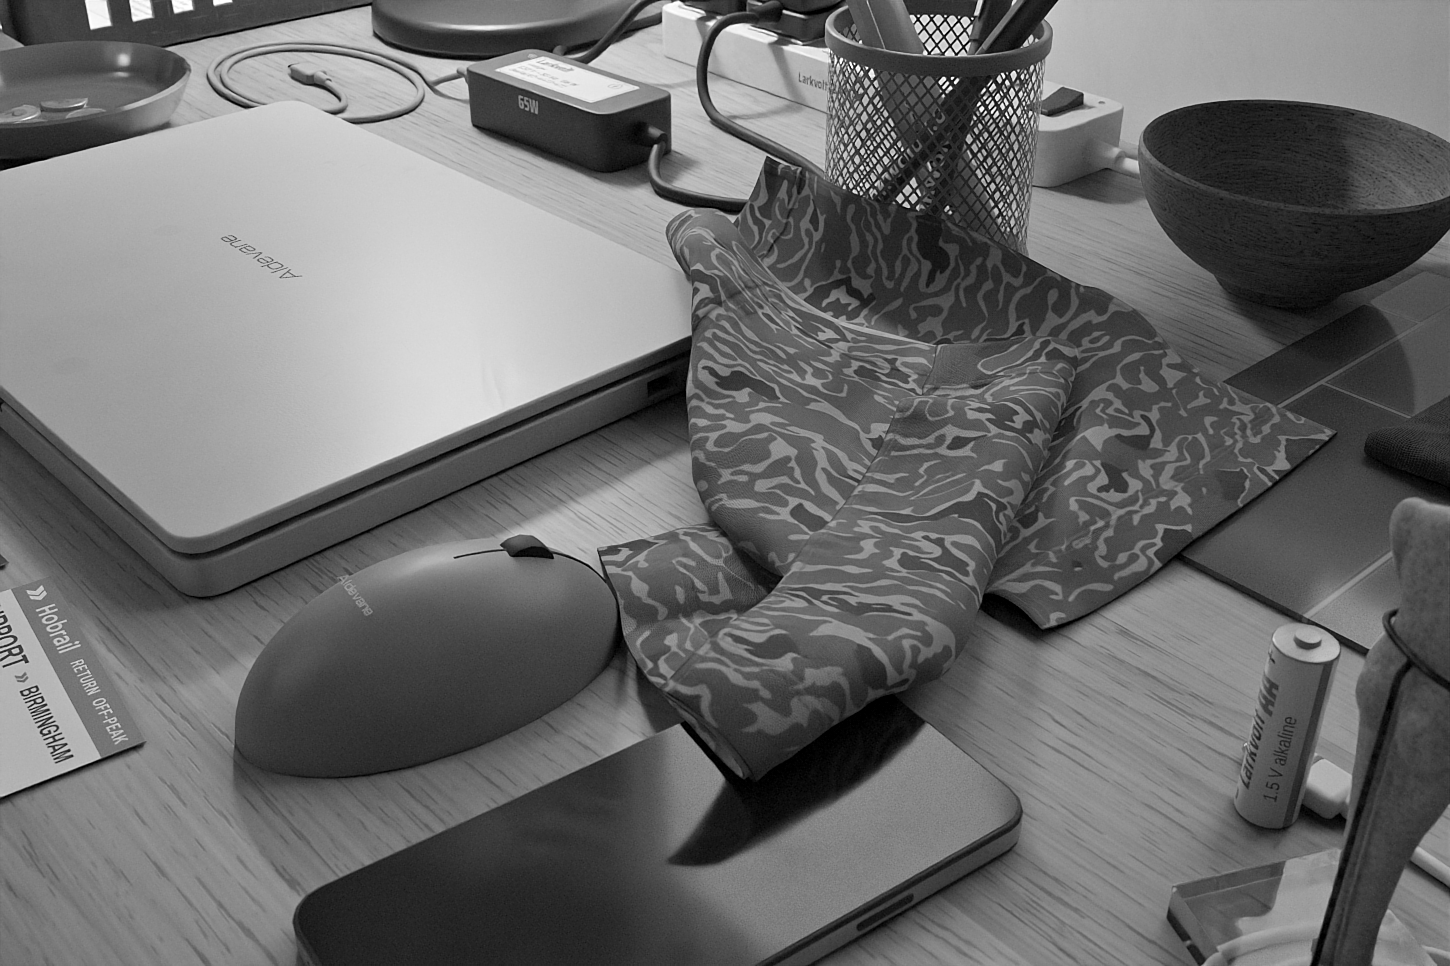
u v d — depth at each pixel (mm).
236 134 694
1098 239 647
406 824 359
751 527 438
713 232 557
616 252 582
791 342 534
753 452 463
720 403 484
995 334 558
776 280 579
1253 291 592
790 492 447
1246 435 500
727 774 360
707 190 693
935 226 563
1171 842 354
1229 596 434
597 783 357
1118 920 334
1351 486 478
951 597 398
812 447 466
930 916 335
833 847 340
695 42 838
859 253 579
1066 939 330
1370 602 427
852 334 560
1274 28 705
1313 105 628
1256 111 632
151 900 339
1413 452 480
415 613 375
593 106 704
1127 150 737
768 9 787
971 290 566
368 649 369
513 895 328
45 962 324
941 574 407
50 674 403
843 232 581
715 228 561
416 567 385
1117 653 412
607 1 887
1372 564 443
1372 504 470
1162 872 346
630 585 422
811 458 460
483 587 384
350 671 368
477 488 482
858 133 561
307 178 648
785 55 789
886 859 337
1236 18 718
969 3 597
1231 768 374
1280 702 339
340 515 450
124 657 411
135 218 611
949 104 567
